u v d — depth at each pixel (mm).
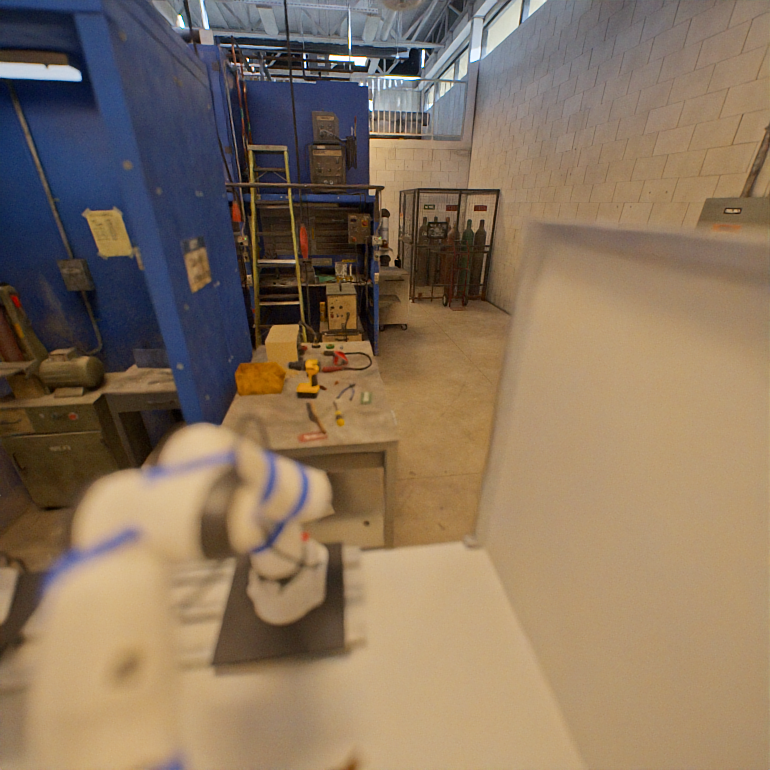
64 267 2205
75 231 2182
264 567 792
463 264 7391
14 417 2064
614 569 572
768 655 367
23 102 1899
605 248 556
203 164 1834
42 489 2271
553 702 759
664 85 3468
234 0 4655
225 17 9614
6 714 734
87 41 1041
